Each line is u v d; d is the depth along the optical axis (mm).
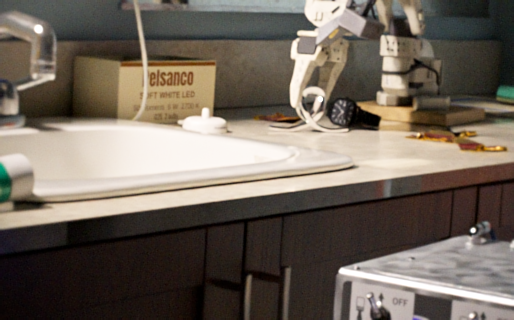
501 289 1175
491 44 2779
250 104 2235
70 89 1936
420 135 1943
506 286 1187
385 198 1611
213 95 2001
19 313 1197
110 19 2006
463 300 1162
